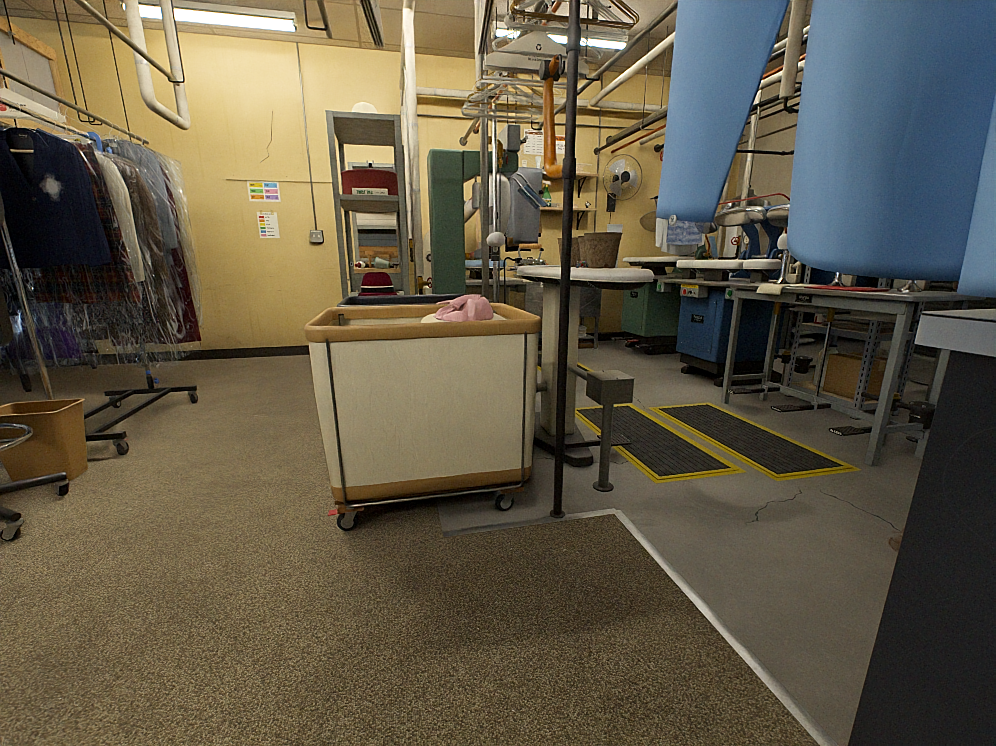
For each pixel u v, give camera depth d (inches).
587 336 194.54
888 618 19.52
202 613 49.07
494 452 63.71
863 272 13.30
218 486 76.87
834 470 81.26
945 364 80.69
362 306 77.31
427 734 36.38
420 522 65.92
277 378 147.98
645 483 77.01
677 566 56.13
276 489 75.74
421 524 65.41
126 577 54.76
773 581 53.42
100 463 85.97
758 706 38.50
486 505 70.39
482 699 39.26
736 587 52.48
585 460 83.03
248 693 39.93
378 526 64.98
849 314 97.62
